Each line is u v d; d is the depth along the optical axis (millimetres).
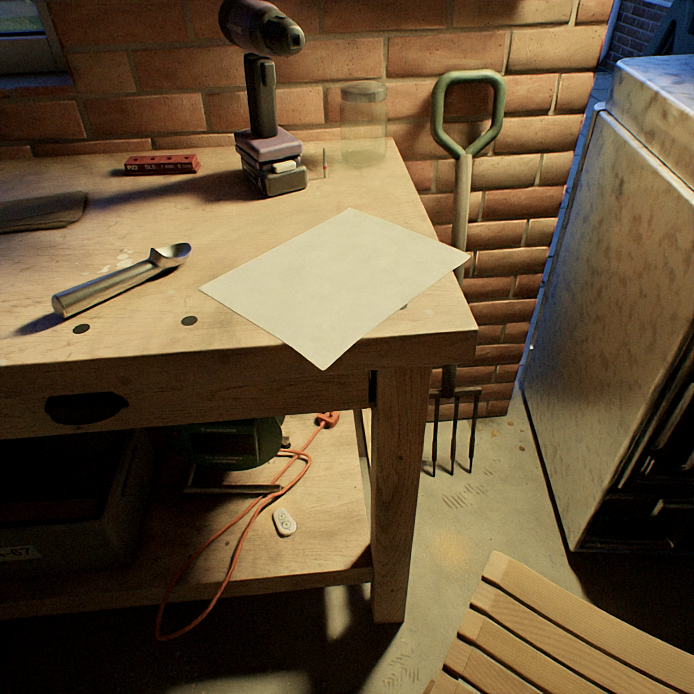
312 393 680
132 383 566
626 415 971
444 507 1386
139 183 884
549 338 1411
